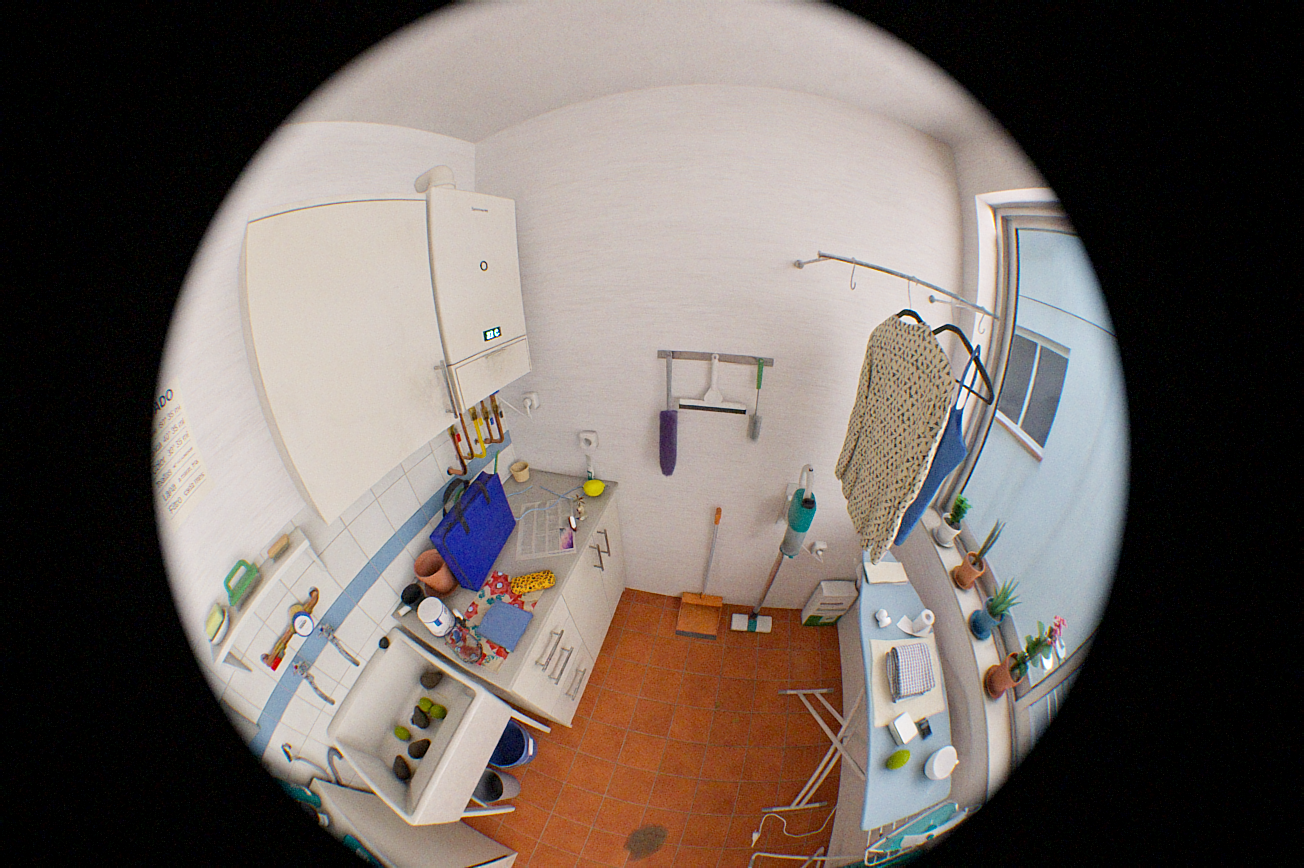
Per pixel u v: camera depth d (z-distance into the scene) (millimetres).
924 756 236
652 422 1234
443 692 750
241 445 255
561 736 1053
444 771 366
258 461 314
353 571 622
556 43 212
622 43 247
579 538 1134
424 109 313
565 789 785
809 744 878
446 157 607
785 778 746
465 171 732
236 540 217
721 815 635
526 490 1400
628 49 277
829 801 538
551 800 718
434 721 632
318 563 472
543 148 704
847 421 998
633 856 454
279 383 253
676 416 1120
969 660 373
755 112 488
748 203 709
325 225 230
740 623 1578
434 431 700
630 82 460
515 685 667
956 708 312
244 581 197
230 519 207
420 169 537
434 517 1012
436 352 661
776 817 556
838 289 772
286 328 240
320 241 239
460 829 384
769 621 1558
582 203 826
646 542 1622
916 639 575
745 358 998
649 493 1433
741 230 769
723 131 569
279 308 209
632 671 1408
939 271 569
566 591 1002
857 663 1076
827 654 1321
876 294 727
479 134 623
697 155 649
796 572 1473
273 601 299
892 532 548
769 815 578
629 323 1044
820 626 1498
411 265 499
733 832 533
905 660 490
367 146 283
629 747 1017
